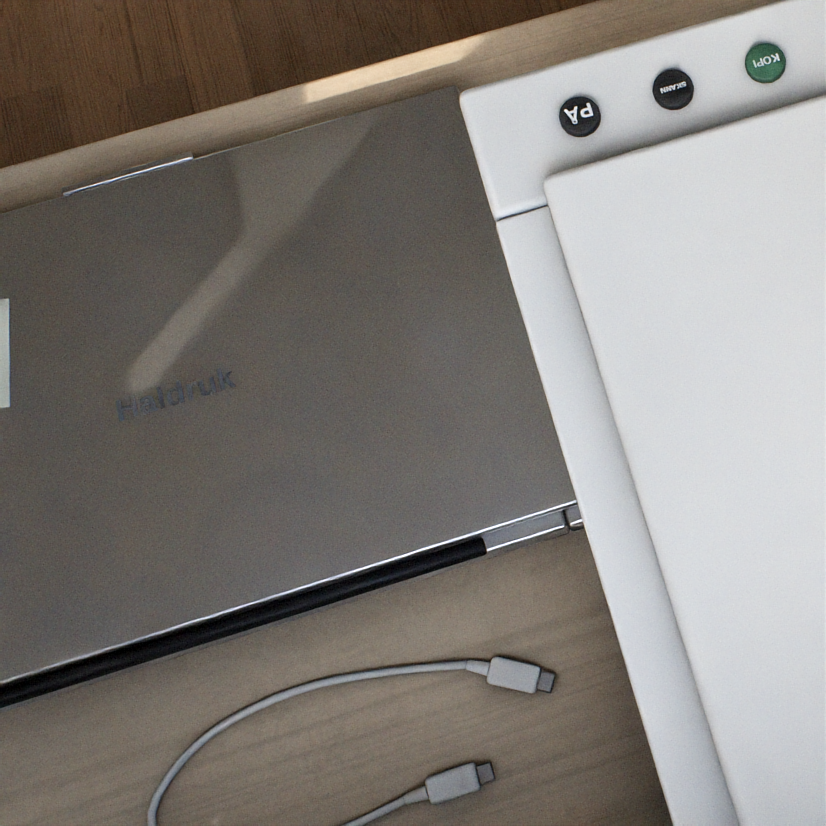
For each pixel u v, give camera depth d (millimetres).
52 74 1452
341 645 575
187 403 576
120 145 632
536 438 574
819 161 458
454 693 571
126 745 564
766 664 415
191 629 556
